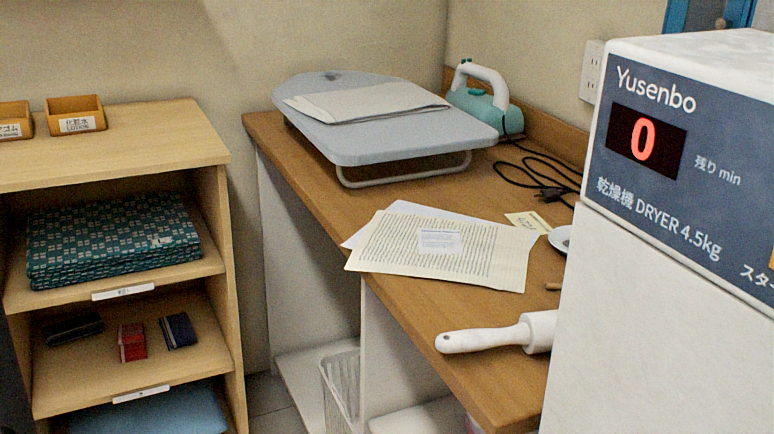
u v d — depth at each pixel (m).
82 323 1.687
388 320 1.223
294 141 1.559
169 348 1.640
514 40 1.617
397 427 1.289
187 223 1.544
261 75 1.738
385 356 1.257
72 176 1.229
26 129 1.377
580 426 0.675
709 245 0.493
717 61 0.490
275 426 1.914
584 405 0.663
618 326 0.598
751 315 0.470
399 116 1.433
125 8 1.542
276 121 1.686
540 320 0.851
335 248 2.005
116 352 1.626
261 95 1.760
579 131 1.432
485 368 0.842
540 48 1.532
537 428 0.786
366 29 1.806
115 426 1.634
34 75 1.521
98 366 1.578
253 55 1.709
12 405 0.628
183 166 1.307
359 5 1.771
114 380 1.535
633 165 0.549
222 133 1.758
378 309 1.203
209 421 1.698
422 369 1.312
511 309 0.961
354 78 1.702
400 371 1.289
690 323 0.522
